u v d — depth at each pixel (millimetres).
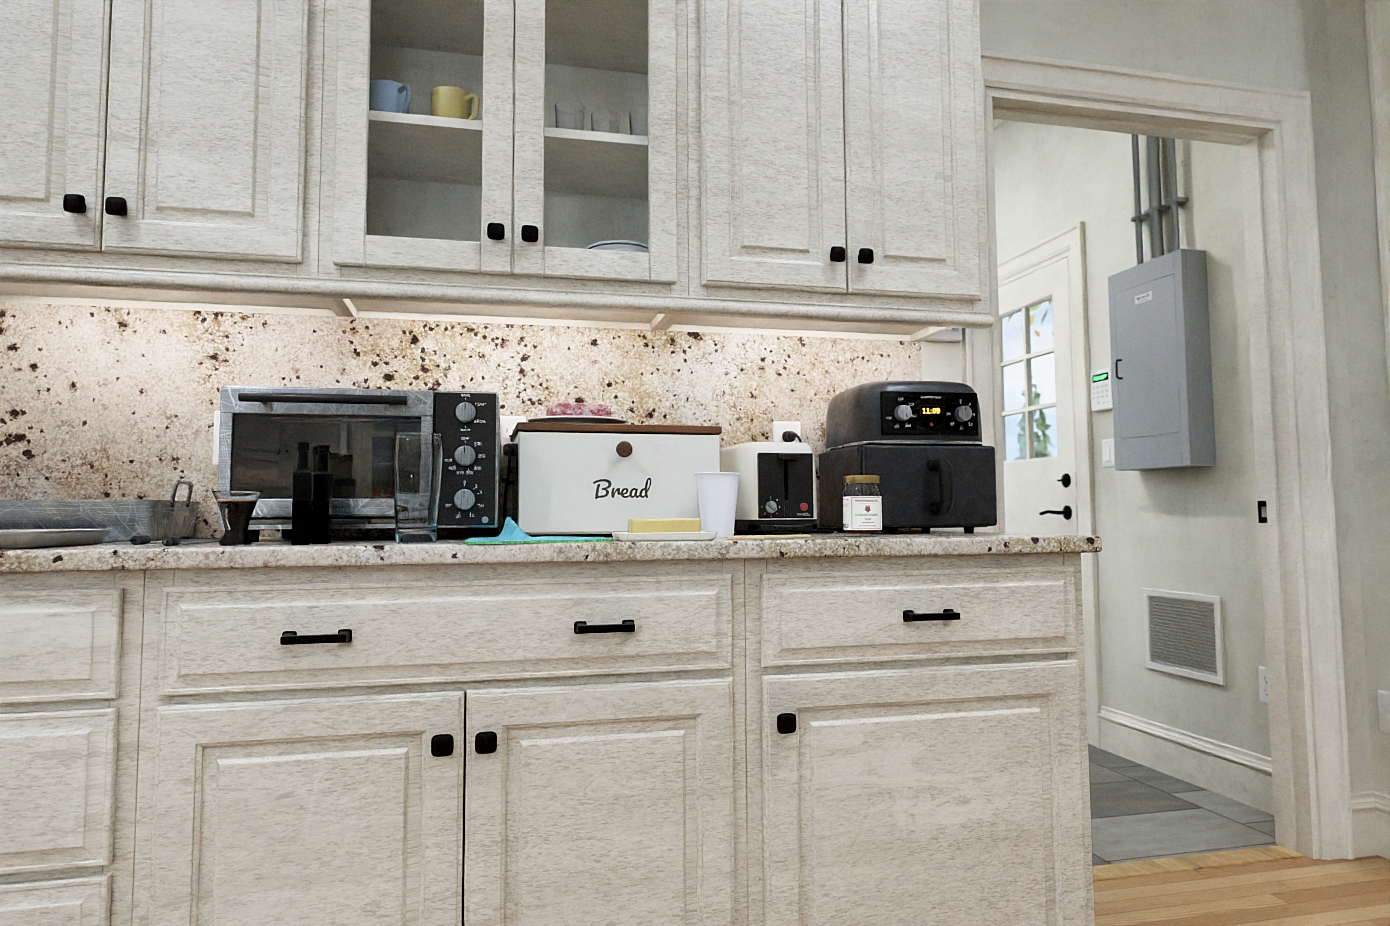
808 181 1815
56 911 1177
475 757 1314
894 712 1482
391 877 1277
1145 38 2458
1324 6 2615
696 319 2030
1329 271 2550
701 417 2064
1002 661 1548
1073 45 2401
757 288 1781
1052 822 1536
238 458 1519
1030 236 4053
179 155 1538
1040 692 1537
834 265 1808
